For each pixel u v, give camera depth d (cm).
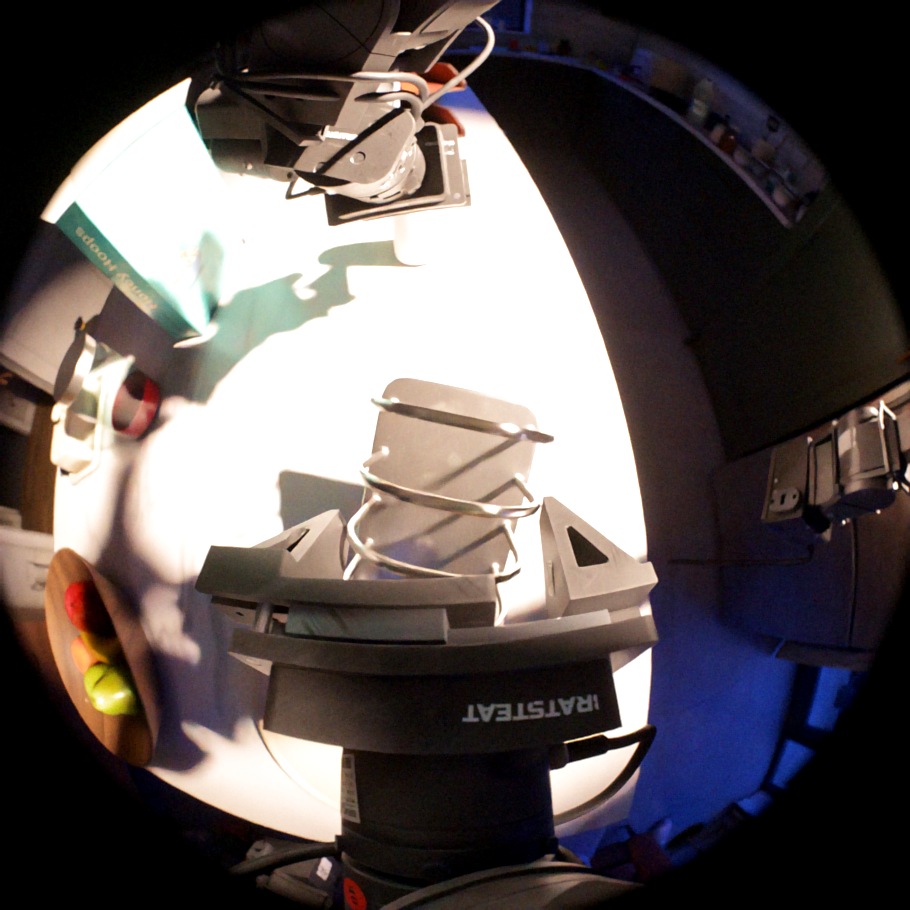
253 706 23.0
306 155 10.2
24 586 58.2
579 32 78.3
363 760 5.2
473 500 17.9
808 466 21.2
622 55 90.3
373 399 11.5
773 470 27.0
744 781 67.7
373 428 29.7
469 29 88.8
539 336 31.8
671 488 117.9
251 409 30.5
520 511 11.2
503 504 17.9
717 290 99.9
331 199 18.1
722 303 99.3
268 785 20.0
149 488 28.6
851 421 13.6
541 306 32.7
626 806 18.5
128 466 29.3
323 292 33.9
